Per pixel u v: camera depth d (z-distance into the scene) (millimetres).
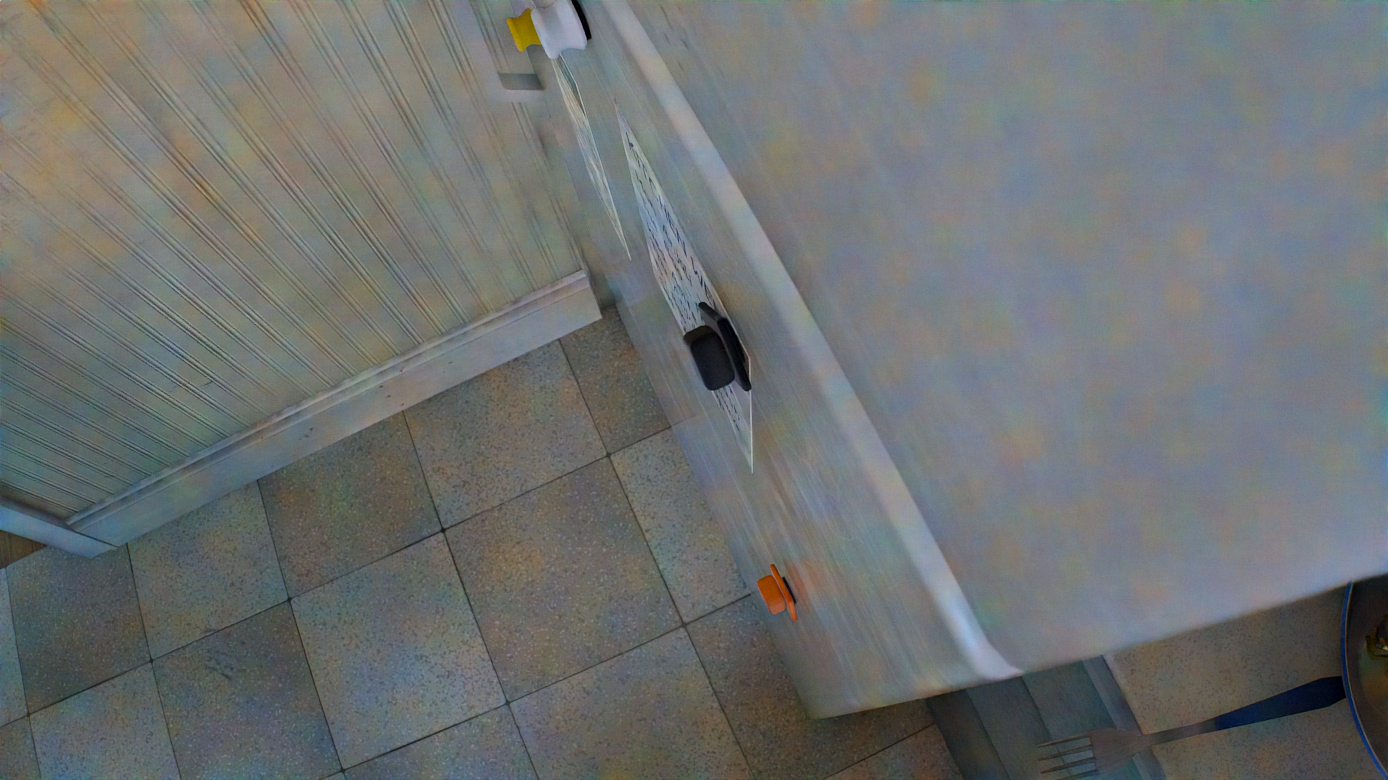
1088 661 484
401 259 1218
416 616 1414
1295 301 70
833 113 162
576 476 1481
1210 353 85
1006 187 113
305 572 1456
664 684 1345
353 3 827
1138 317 96
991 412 151
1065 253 106
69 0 669
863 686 483
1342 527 76
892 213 157
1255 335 77
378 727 1350
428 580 1435
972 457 170
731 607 1380
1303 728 431
